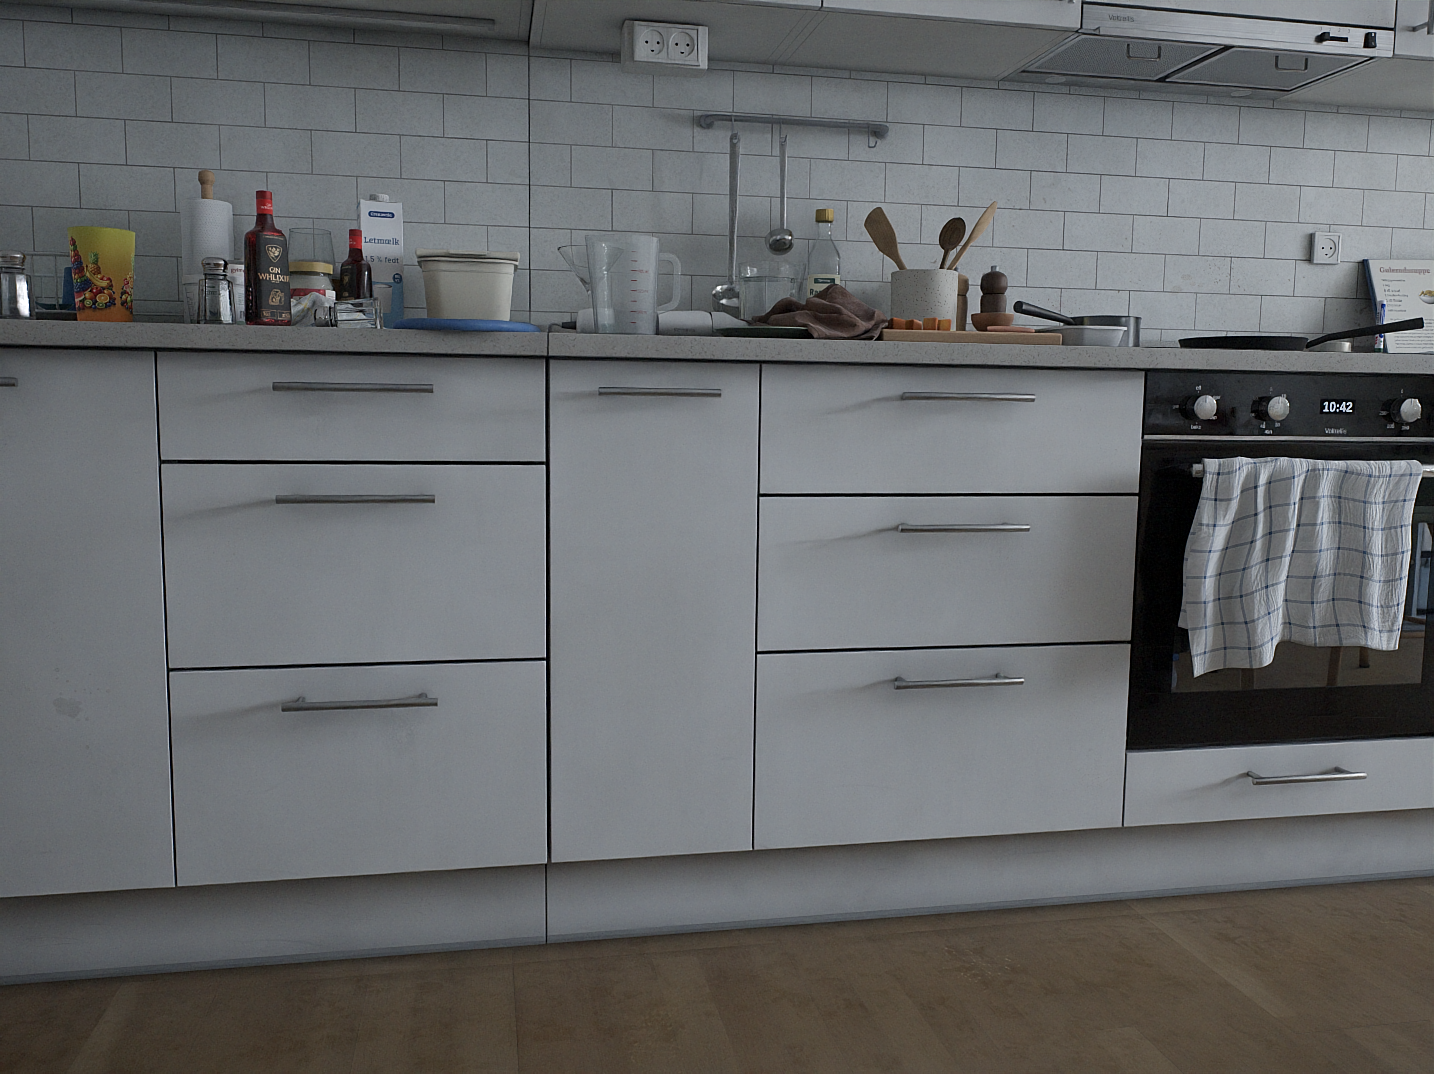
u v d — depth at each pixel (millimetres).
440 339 1546
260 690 1578
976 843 1890
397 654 1608
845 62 2169
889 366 1702
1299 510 1793
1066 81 2275
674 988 1634
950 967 1706
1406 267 2460
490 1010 1568
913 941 1788
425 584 1606
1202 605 1766
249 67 2015
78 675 1531
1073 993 1634
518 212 2128
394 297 1956
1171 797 1871
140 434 1514
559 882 1761
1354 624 1815
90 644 1530
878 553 1730
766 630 1709
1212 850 1977
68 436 1498
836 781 1756
